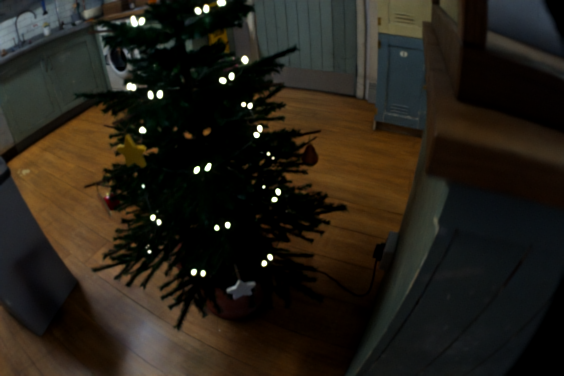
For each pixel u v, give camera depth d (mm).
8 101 2117
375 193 1469
